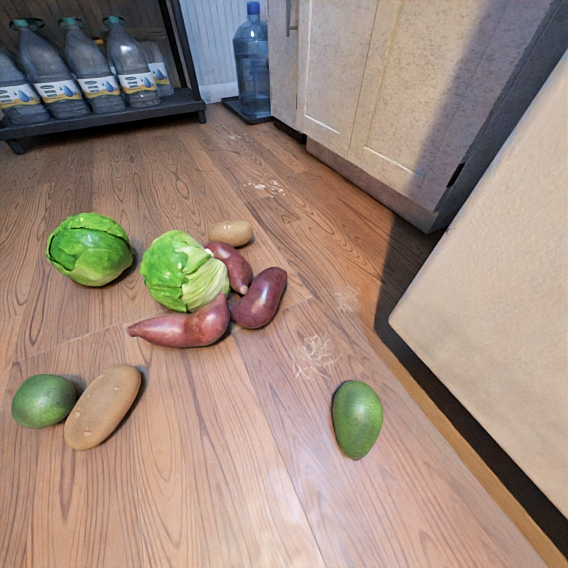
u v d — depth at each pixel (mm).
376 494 309
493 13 363
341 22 602
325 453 338
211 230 580
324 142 817
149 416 371
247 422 364
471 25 390
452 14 406
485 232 198
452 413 368
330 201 761
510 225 181
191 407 379
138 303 512
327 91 730
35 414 322
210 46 1352
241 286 464
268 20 941
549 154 150
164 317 412
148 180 869
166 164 953
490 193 186
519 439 237
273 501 306
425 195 558
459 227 216
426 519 293
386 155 623
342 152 755
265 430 357
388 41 509
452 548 278
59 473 327
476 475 320
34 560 276
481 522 291
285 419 366
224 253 510
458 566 269
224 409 376
